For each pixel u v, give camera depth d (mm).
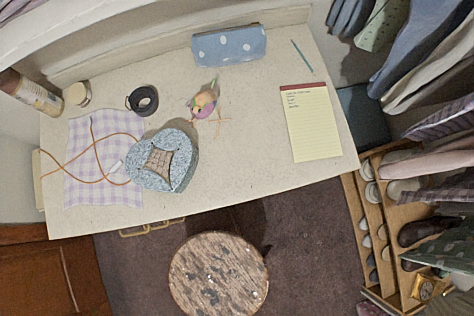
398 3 412
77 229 555
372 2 527
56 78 583
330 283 1292
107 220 561
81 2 179
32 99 498
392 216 918
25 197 821
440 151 373
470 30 225
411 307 821
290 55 651
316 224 1372
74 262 1088
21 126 762
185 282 755
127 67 652
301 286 1293
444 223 770
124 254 1341
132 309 1262
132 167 504
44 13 180
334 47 877
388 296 1015
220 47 564
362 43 572
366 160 1134
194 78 639
